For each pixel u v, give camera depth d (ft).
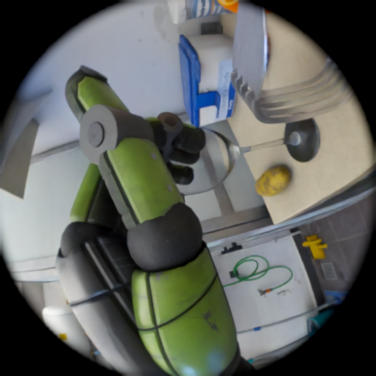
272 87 0.821
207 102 1.182
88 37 1.040
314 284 4.334
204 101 1.170
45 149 1.863
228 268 4.765
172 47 1.277
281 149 0.895
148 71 1.416
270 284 4.496
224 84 1.132
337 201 1.378
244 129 1.278
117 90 1.500
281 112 0.476
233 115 1.410
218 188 1.503
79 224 0.166
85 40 1.052
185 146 0.298
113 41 1.126
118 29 1.058
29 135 1.378
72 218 0.170
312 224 4.343
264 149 1.069
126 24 1.042
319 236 4.136
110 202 0.187
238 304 4.363
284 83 0.726
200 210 1.447
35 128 1.472
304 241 4.822
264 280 4.554
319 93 0.477
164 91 1.635
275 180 0.868
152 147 0.167
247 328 4.094
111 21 0.991
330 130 0.559
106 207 0.183
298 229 5.007
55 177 1.693
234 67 0.433
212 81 1.092
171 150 0.339
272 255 4.806
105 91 0.166
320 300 4.128
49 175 1.711
